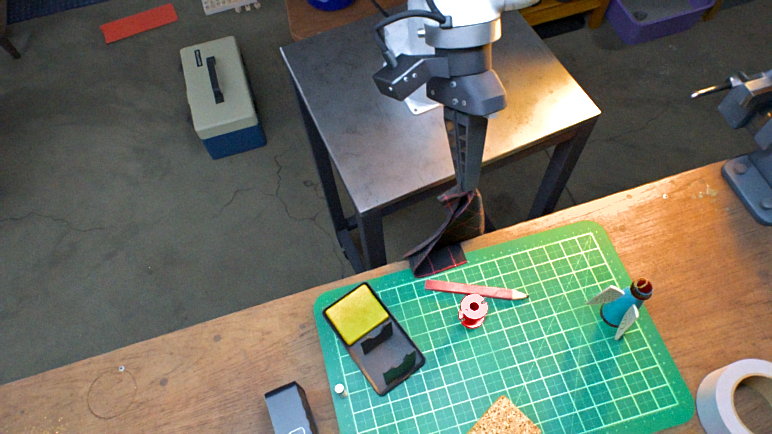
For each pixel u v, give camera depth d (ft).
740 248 2.601
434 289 2.540
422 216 6.081
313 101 3.048
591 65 6.977
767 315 2.449
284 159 6.520
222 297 5.743
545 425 2.268
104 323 5.670
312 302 2.572
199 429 2.332
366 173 2.812
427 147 2.870
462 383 2.361
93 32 7.655
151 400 2.397
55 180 6.526
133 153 6.659
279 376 2.419
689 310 2.474
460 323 2.483
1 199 6.435
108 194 6.401
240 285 5.797
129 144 6.725
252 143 6.484
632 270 2.574
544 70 3.076
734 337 2.410
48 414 2.390
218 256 5.966
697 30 7.168
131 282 5.870
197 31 7.576
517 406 2.307
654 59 6.975
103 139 6.779
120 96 7.090
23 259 6.056
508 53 3.147
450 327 2.477
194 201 6.305
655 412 2.273
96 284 5.877
